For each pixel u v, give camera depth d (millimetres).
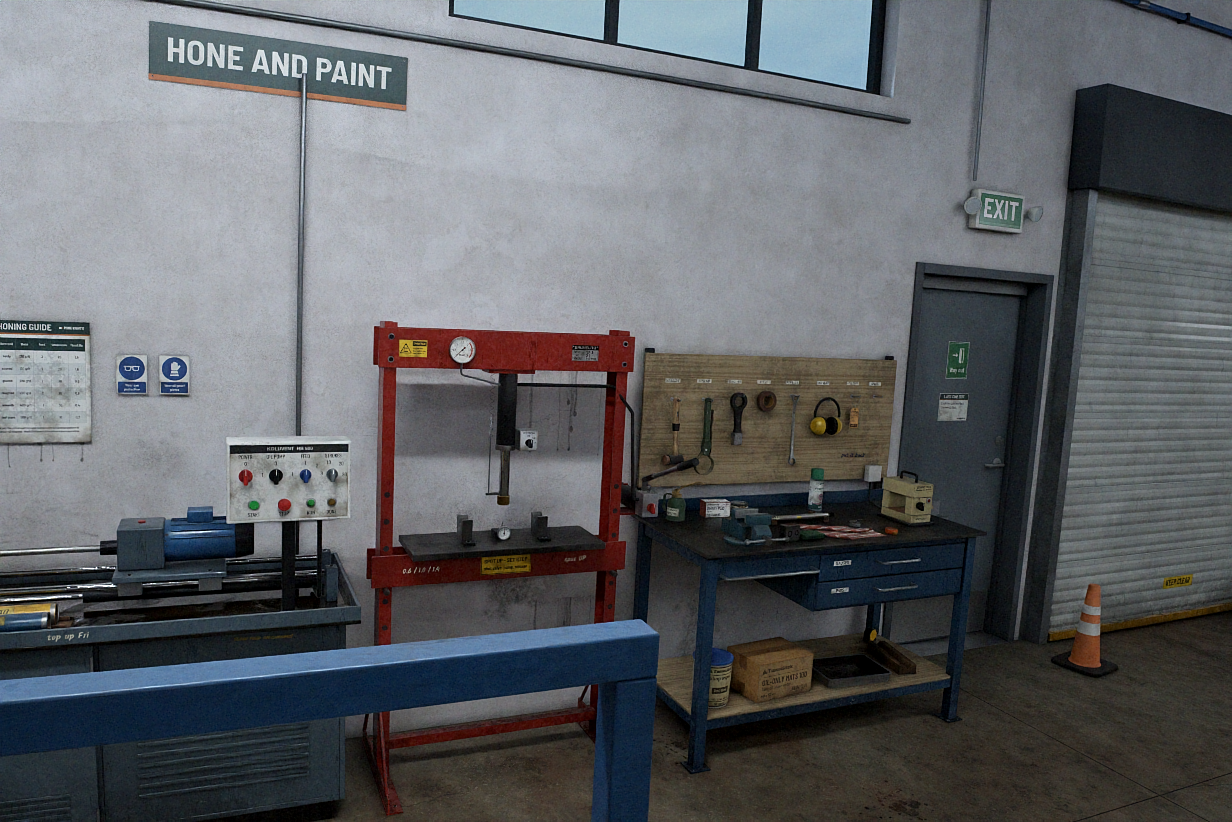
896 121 4334
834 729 3935
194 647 2763
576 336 3403
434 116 3443
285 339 3330
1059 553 5121
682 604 4195
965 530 3980
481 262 3594
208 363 3232
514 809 3182
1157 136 4827
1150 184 4851
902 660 4123
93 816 2683
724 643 4322
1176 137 4892
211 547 2935
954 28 4407
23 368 2980
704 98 3899
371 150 3365
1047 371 4982
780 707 3675
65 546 3115
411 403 3554
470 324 3610
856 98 4222
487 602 3796
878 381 4434
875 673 4046
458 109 3477
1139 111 4743
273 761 2909
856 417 4366
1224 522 5751
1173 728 4065
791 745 3769
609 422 3623
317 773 2974
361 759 3465
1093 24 4794
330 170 3315
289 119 3234
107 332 3084
